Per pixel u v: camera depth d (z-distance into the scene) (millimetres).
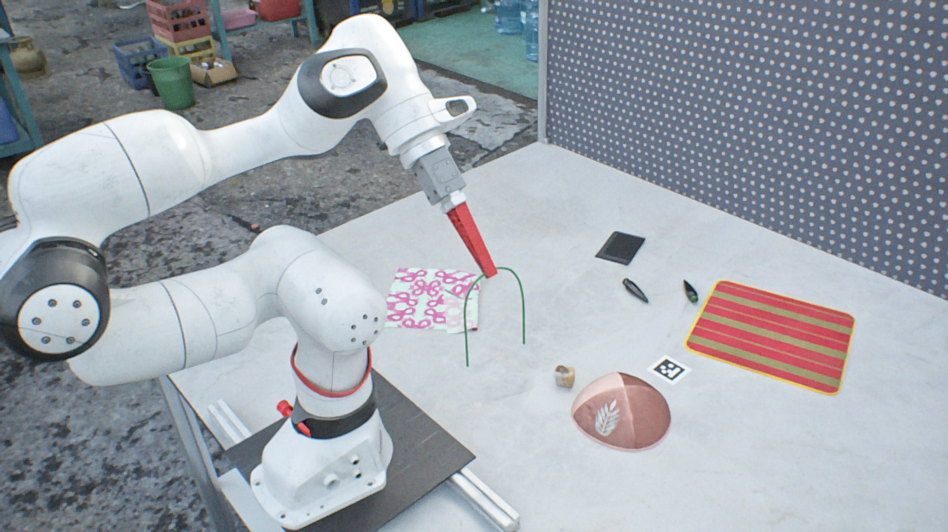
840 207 1573
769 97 1600
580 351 1374
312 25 5942
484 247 933
